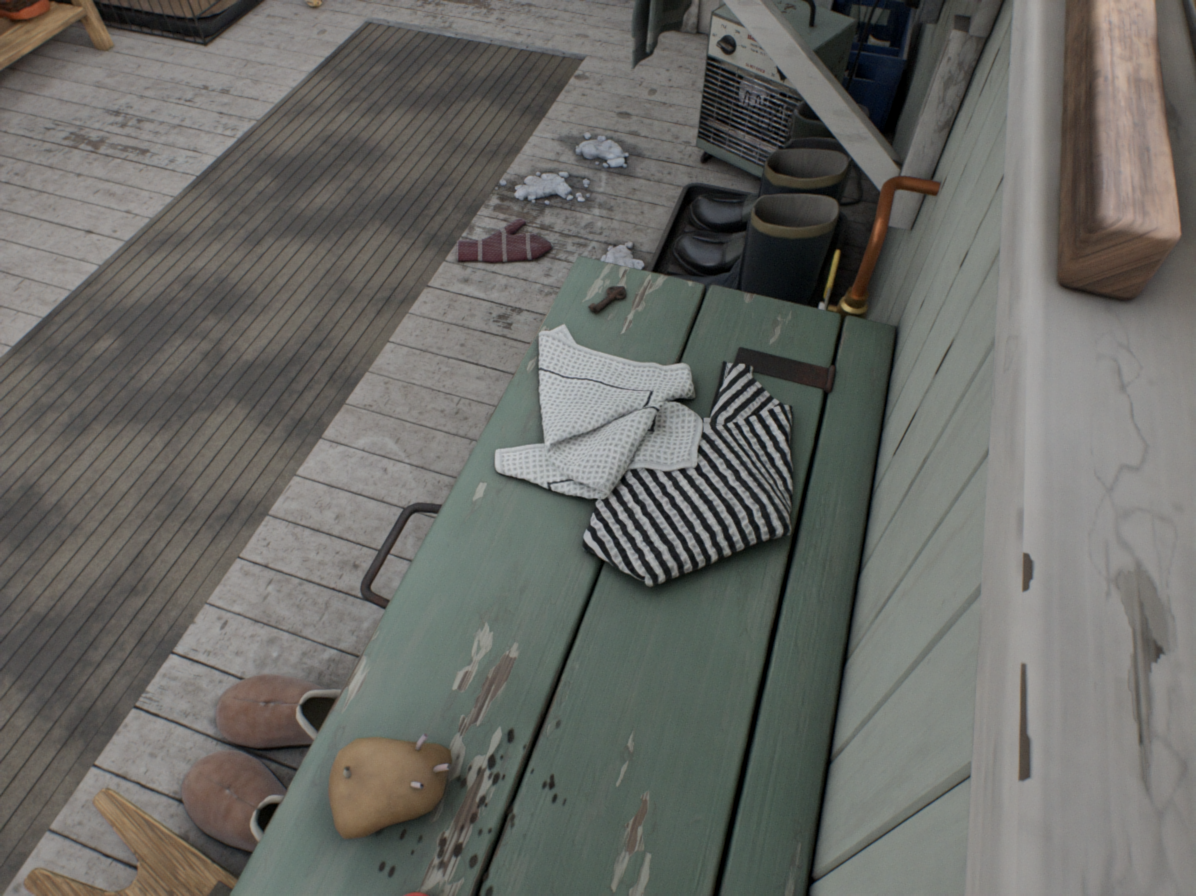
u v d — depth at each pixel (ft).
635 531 2.387
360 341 5.035
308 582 4.022
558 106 6.716
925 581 1.612
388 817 1.848
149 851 3.093
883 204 2.893
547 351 2.860
